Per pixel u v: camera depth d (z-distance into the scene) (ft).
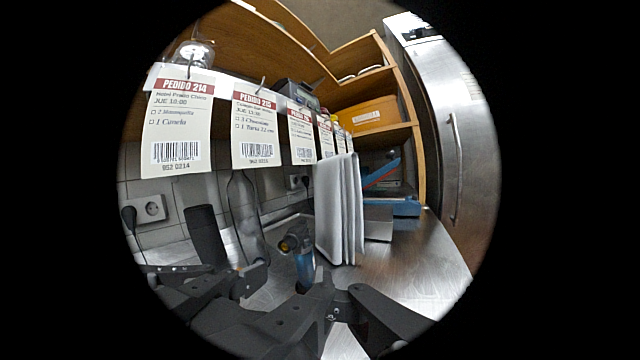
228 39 0.591
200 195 0.881
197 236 0.565
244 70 1.126
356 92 2.004
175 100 0.209
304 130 0.774
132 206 0.286
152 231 0.439
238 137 0.425
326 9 1.505
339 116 2.186
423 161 1.198
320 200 0.848
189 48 0.228
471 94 0.463
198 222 0.586
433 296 0.213
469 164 0.699
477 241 0.532
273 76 1.400
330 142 1.068
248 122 0.460
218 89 0.367
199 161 0.305
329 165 0.740
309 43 1.471
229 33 0.527
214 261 0.610
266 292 0.477
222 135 0.974
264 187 1.509
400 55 1.173
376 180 1.388
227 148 1.136
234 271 0.182
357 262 0.663
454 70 0.516
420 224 0.845
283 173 1.786
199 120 0.294
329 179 0.737
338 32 2.416
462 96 0.577
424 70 0.837
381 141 2.286
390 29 0.870
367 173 3.367
